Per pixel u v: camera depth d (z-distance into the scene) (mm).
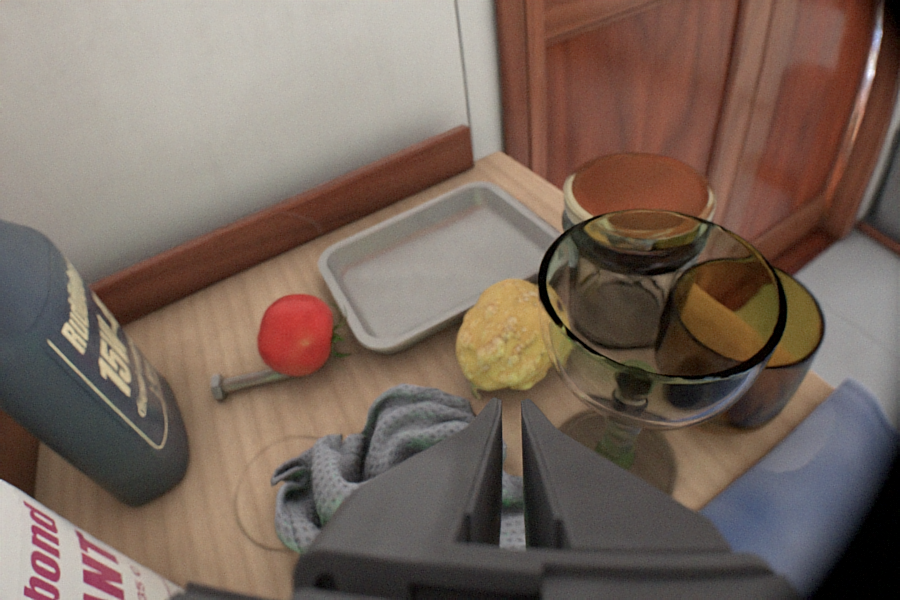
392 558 58
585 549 58
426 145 492
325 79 470
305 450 323
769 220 1268
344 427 331
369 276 434
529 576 53
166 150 444
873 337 1131
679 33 750
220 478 320
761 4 781
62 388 239
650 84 784
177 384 390
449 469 86
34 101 376
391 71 493
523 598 55
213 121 448
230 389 365
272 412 352
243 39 421
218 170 475
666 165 290
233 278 478
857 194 1283
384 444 288
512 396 321
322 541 62
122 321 454
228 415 357
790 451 242
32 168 402
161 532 297
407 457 290
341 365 371
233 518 297
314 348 332
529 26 518
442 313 355
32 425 241
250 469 321
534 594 53
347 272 443
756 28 809
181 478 325
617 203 274
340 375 364
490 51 528
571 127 762
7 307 218
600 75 729
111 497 323
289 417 346
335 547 60
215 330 428
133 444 282
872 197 1370
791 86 974
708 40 787
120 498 301
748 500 230
